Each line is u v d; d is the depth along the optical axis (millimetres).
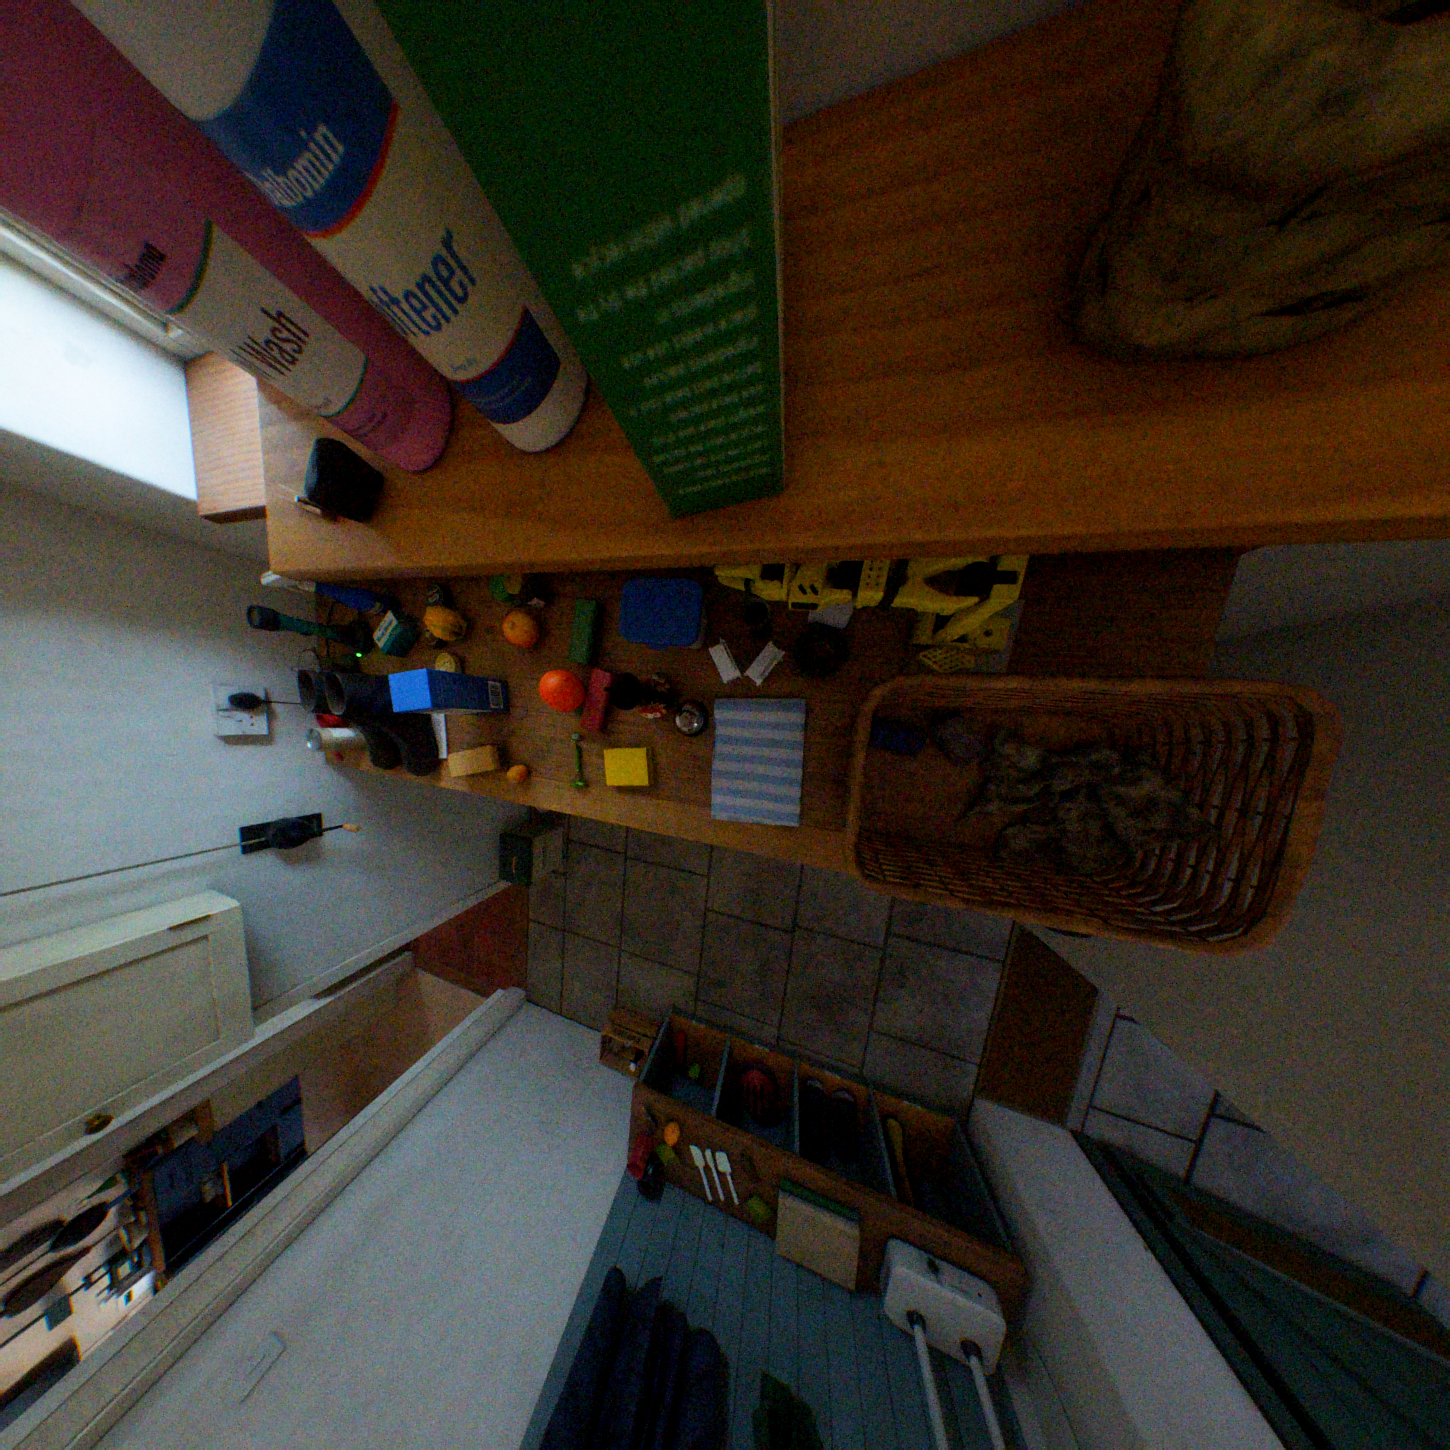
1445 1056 471
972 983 1388
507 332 163
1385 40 66
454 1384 948
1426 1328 993
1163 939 355
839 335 169
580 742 784
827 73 154
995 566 321
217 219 144
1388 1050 514
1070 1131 1362
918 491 165
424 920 1465
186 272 146
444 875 1538
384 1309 1052
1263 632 715
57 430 503
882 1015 1511
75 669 698
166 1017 772
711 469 165
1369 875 550
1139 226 109
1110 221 119
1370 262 99
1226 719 371
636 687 678
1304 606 593
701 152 74
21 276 469
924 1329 1018
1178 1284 965
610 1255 1191
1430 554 431
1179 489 139
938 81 148
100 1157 1363
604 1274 1150
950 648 525
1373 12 101
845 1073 1578
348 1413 897
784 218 171
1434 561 443
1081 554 475
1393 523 127
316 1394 917
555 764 813
